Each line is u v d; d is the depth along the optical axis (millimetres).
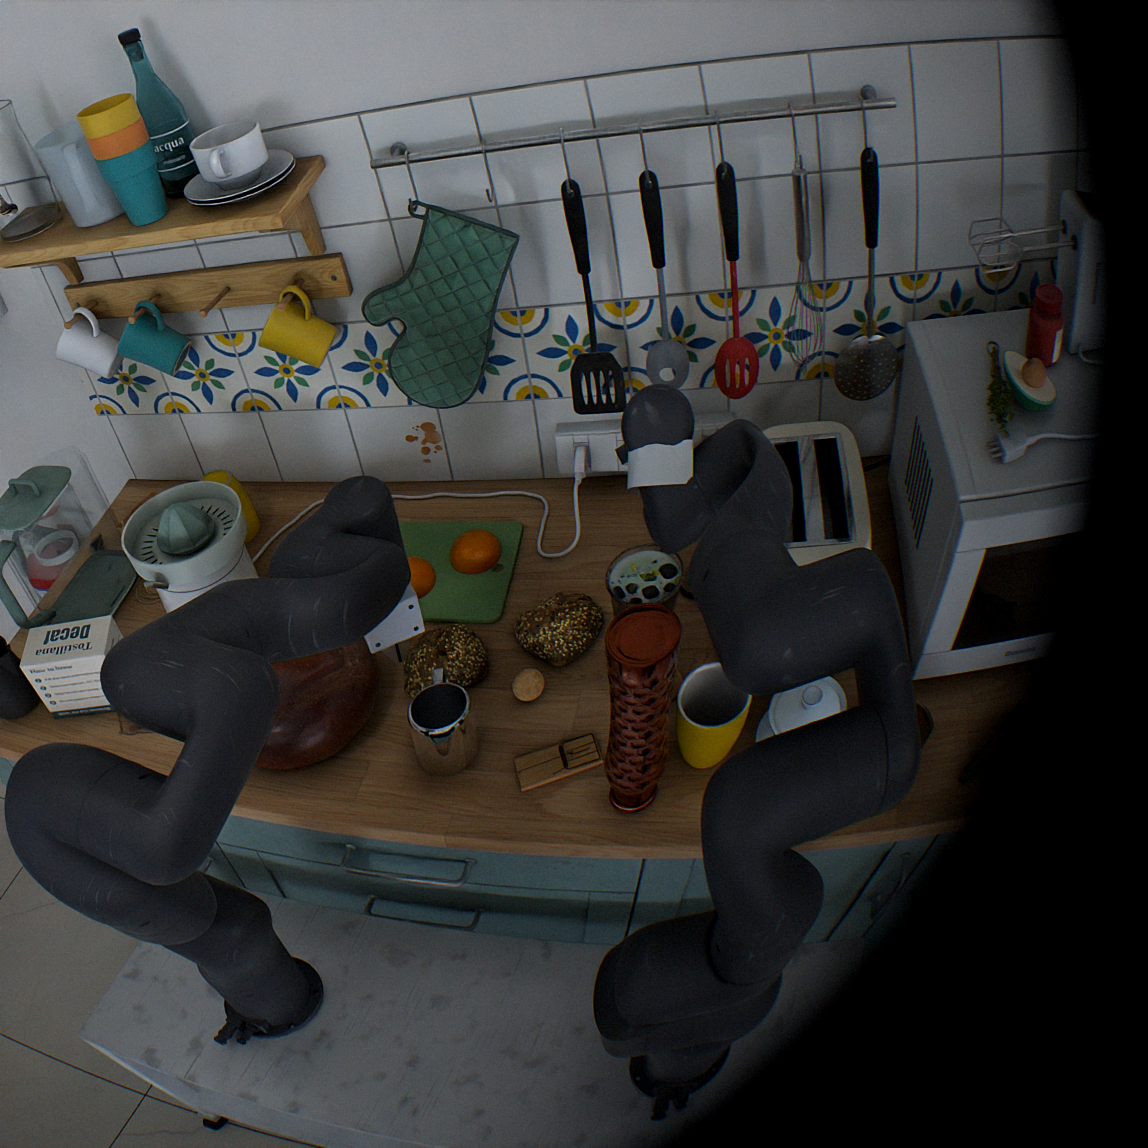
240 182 1135
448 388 1195
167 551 1226
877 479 906
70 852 651
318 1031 822
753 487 580
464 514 1286
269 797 991
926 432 692
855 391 865
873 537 839
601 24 913
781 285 927
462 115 1058
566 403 1187
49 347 1653
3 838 2037
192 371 1502
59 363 1663
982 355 661
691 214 957
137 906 642
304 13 1100
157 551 1254
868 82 739
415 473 1389
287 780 1004
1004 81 609
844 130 786
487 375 1231
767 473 587
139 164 1153
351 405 1380
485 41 1001
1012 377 572
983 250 718
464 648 1027
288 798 979
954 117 679
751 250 931
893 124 740
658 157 947
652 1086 539
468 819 846
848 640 408
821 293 895
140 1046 881
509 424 1255
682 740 734
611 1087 573
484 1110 627
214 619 728
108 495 1801
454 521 1273
